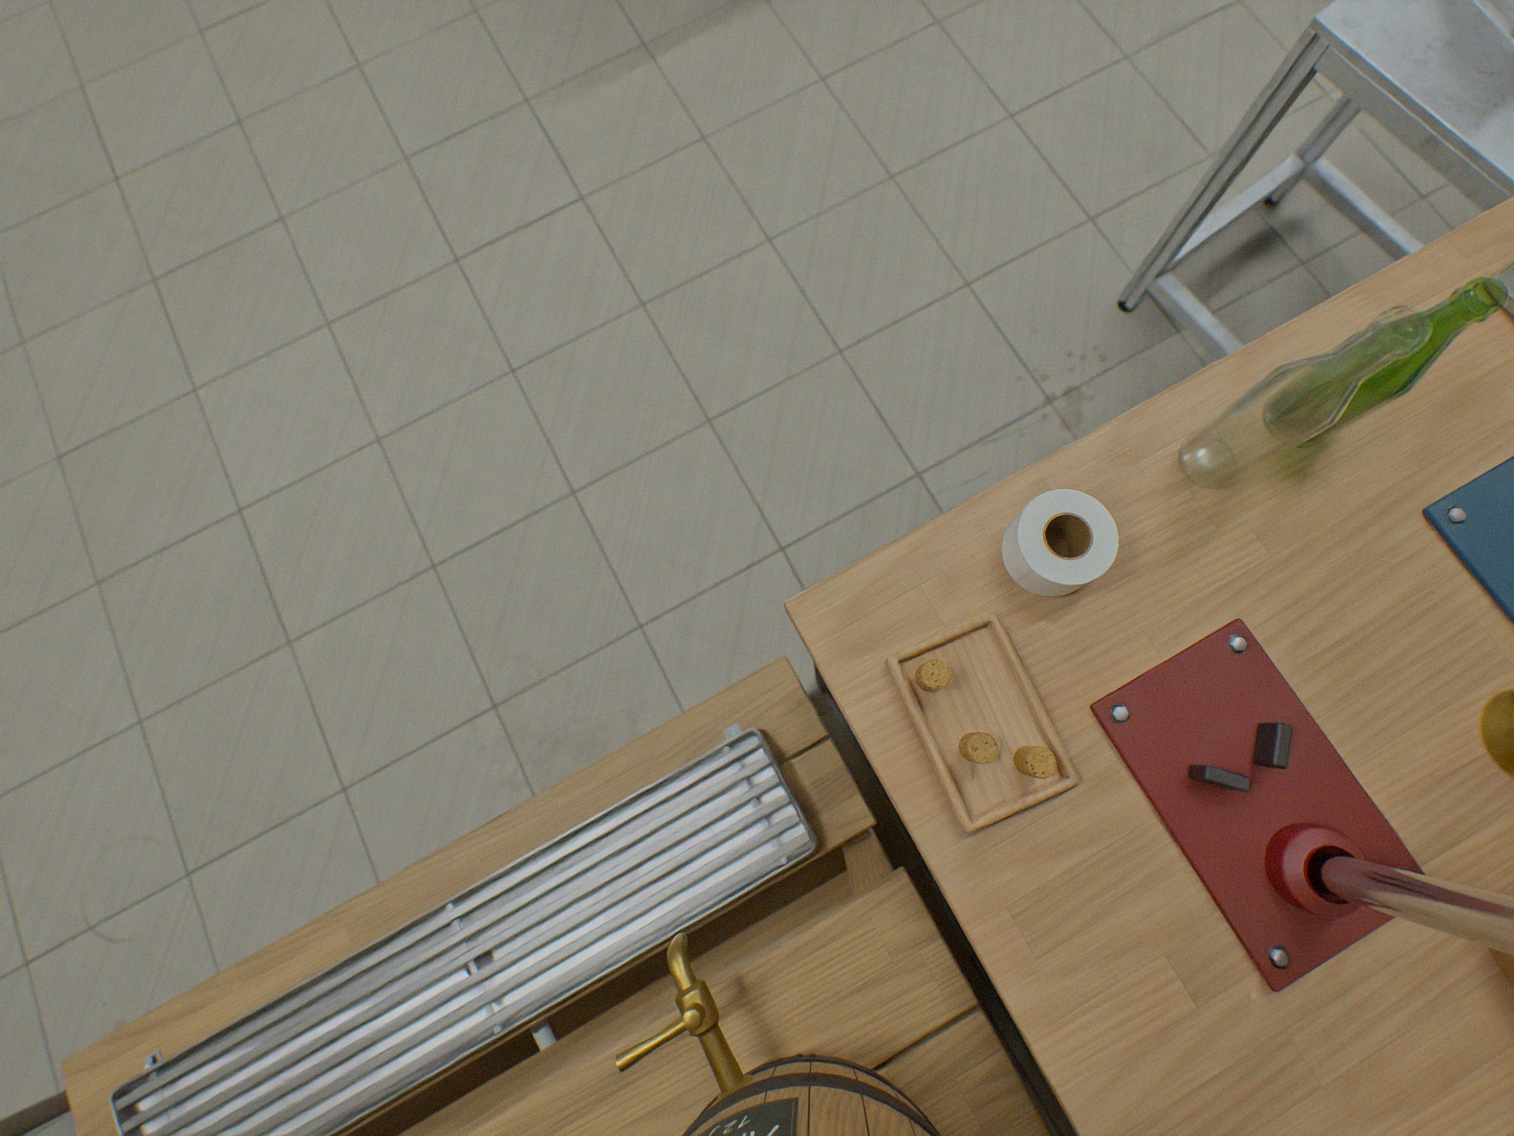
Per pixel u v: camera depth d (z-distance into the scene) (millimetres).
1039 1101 988
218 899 1454
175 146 1901
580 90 1884
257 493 1658
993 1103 624
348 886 1449
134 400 1729
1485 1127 538
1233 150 1218
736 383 1668
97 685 1570
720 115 1845
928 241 1732
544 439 1657
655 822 974
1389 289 699
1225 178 1253
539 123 1867
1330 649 623
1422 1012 557
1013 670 616
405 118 1888
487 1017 930
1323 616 630
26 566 1642
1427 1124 540
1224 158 1232
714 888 951
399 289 1770
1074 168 1761
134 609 1606
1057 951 578
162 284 1803
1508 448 657
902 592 651
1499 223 710
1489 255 702
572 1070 647
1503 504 637
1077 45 1846
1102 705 613
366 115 1897
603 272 1754
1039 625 639
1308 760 595
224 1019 970
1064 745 614
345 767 1504
